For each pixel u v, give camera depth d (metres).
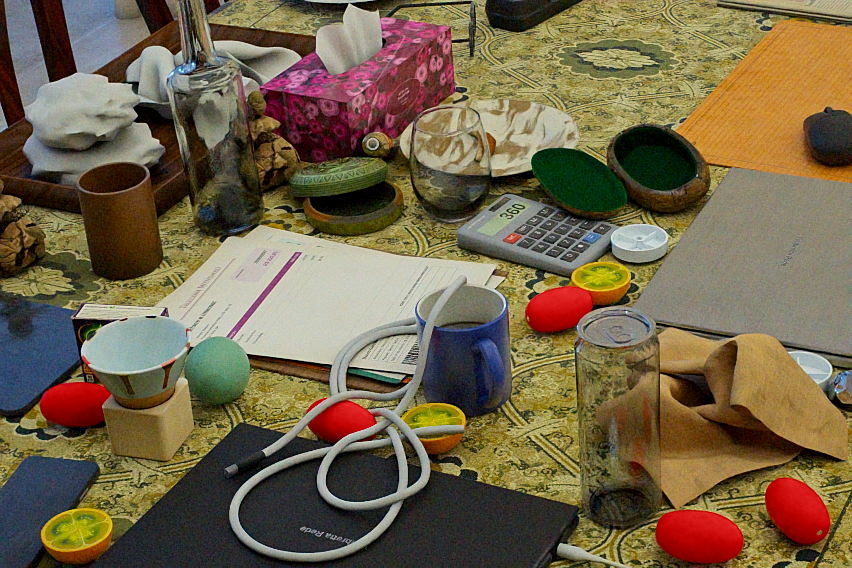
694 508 1.471
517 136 2.091
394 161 2.074
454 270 1.821
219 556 1.430
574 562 1.423
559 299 1.703
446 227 1.925
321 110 2.041
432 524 1.445
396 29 2.194
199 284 1.836
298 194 1.971
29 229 1.893
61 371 1.715
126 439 1.585
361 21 2.145
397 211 1.939
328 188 1.947
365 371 1.674
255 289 1.819
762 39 2.290
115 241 1.853
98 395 1.625
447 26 2.190
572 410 1.607
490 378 1.551
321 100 2.034
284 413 1.638
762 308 1.693
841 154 1.952
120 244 1.855
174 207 2.015
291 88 2.062
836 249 1.779
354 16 2.135
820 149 1.962
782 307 1.692
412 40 2.160
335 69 2.100
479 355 1.575
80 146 2.011
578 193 1.908
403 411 1.567
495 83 2.244
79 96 2.026
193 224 1.975
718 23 2.357
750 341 1.508
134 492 1.550
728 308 1.698
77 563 1.452
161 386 1.552
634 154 2.003
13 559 1.466
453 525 1.442
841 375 1.575
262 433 1.576
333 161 2.006
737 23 2.352
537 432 1.582
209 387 1.621
